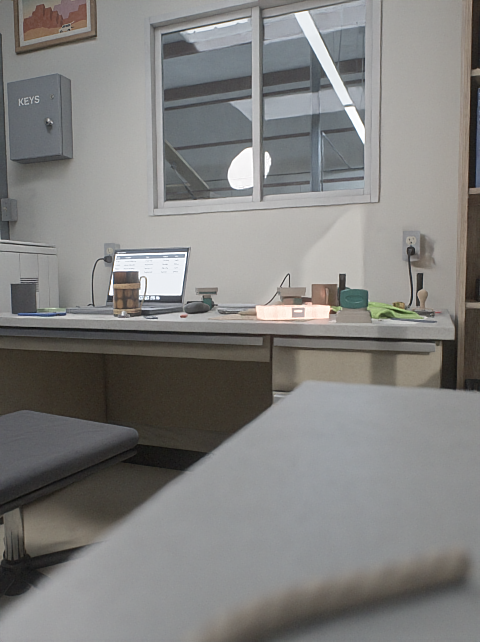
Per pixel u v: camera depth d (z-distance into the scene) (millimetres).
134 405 2322
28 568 1291
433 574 189
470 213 1812
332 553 218
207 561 213
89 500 2021
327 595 174
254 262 2135
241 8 2097
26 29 2449
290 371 1341
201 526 243
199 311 1702
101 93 2338
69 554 1403
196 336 1405
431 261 1888
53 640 166
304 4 2038
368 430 397
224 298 2196
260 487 289
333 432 392
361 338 1269
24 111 2388
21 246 2041
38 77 2346
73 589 194
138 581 199
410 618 175
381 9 1884
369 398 504
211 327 1369
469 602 184
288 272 2086
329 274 2027
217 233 2185
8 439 1271
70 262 2471
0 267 1945
